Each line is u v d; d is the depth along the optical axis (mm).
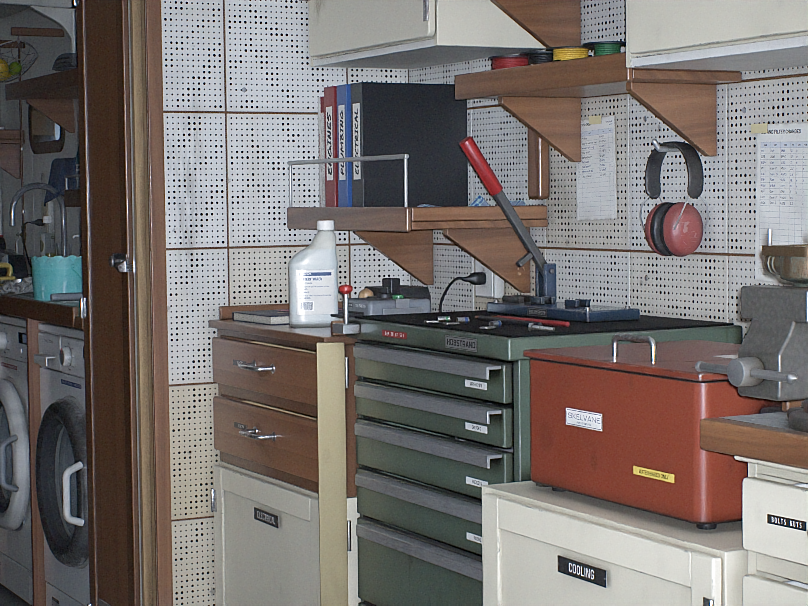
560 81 3214
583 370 2712
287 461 3668
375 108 3837
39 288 5198
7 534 5424
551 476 2804
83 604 4761
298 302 3732
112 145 4214
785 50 2673
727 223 3199
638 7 2927
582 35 3586
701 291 3271
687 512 2491
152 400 4004
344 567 3501
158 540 4012
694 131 3185
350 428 3522
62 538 4824
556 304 3409
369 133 3832
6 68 6781
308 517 3586
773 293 2130
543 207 3714
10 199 7418
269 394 3740
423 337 3203
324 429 3475
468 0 3600
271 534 3772
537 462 2839
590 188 3574
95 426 4411
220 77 4035
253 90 4073
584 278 3614
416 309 3648
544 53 3408
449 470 3148
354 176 3864
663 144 3250
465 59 3949
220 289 4058
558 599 2697
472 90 3496
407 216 3569
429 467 3214
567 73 3193
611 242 3523
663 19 2868
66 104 6576
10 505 5201
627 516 2618
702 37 2779
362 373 3443
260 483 3800
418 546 3206
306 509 3593
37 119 7084
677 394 2502
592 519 2628
